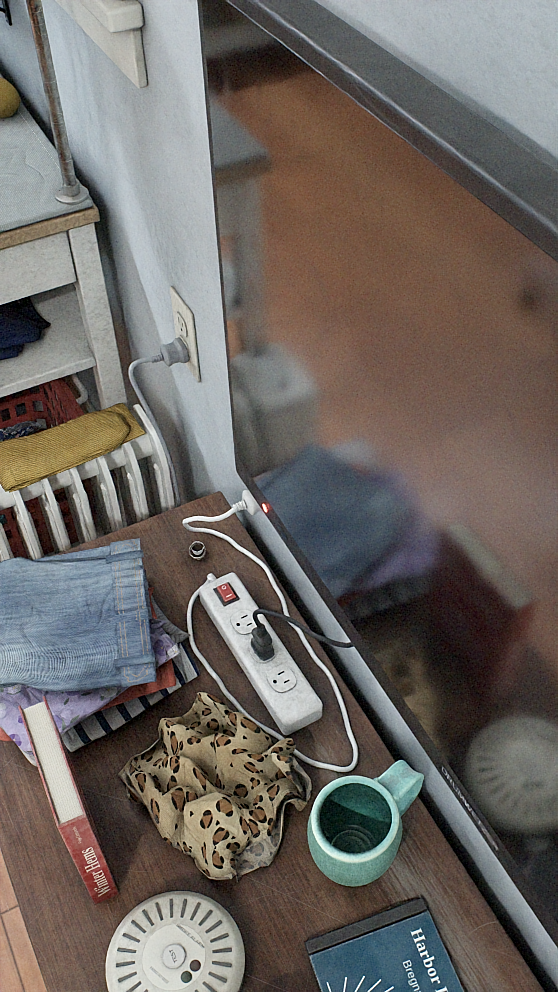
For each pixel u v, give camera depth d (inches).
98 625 43.05
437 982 35.01
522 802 21.52
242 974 34.67
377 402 20.89
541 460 15.87
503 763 21.71
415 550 21.91
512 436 16.42
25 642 42.26
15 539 73.18
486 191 14.62
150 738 42.42
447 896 37.50
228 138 23.16
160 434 53.99
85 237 55.24
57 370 60.85
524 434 16.06
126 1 38.60
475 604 20.08
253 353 27.26
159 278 51.29
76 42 49.42
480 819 24.31
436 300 17.08
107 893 37.33
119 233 55.74
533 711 19.42
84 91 51.46
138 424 55.90
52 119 50.27
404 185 16.65
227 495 54.85
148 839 39.33
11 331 61.75
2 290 55.36
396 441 20.73
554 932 22.61
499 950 36.09
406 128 15.99
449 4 20.99
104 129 50.56
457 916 36.97
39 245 54.55
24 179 55.30
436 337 17.55
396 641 25.15
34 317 64.09
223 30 21.14
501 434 16.72
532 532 16.96
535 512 16.63
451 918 36.93
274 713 42.10
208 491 58.77
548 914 22.55
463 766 24.02
